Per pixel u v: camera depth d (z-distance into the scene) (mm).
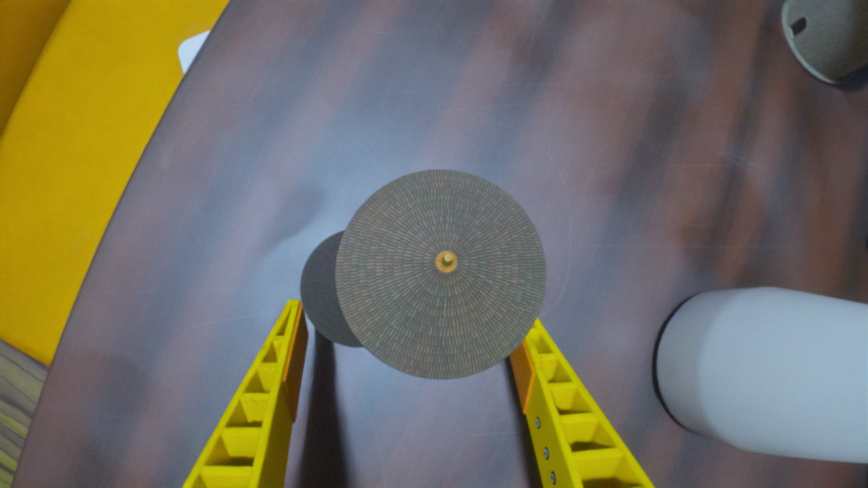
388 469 199
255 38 217
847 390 113
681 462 208
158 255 203
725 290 194
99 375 195
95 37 496
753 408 147
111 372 196
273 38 218
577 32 229
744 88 232
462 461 202
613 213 219
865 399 107
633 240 218
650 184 222
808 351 130
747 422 152
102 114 486
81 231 470
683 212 221
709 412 169
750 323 158
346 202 211
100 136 483
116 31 498
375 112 217
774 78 235
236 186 209
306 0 221
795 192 228
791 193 227
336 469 198
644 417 209
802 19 226
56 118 482
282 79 216
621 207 220
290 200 210
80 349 196
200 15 507
